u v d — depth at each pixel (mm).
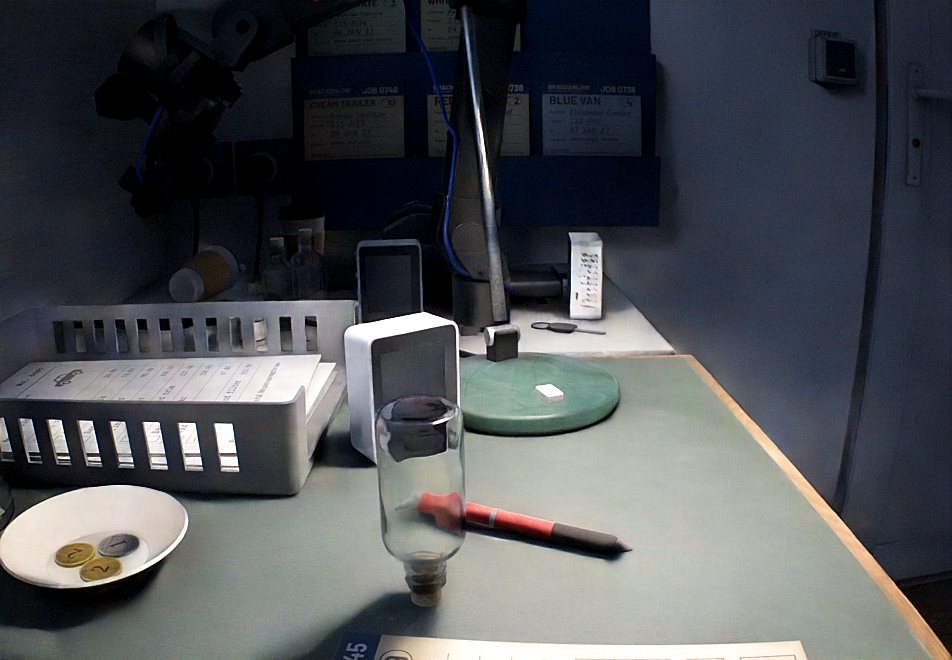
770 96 1130
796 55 1110
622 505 449
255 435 449
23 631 318
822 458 1317
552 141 1096
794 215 1187
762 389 1274
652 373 677
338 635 335
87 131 879
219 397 587
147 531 403
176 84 662
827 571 367
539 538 411
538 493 467
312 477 490
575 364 643
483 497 463
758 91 1128
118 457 485
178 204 1166
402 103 1083
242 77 1111
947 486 1414
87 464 461
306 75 1073
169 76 659
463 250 754
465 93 725
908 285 1281
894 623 317
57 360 703
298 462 460
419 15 1085
